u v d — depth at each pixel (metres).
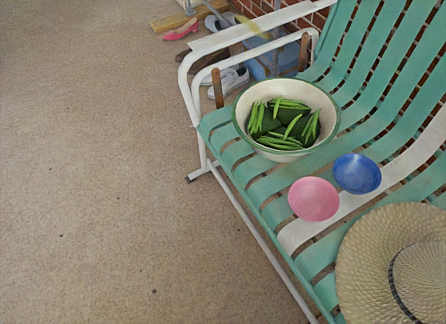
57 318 1.051
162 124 1.550
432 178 0.880
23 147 1.475
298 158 0.898
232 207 1.284
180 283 1.113
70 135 1.515
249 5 1.980
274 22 0.936
